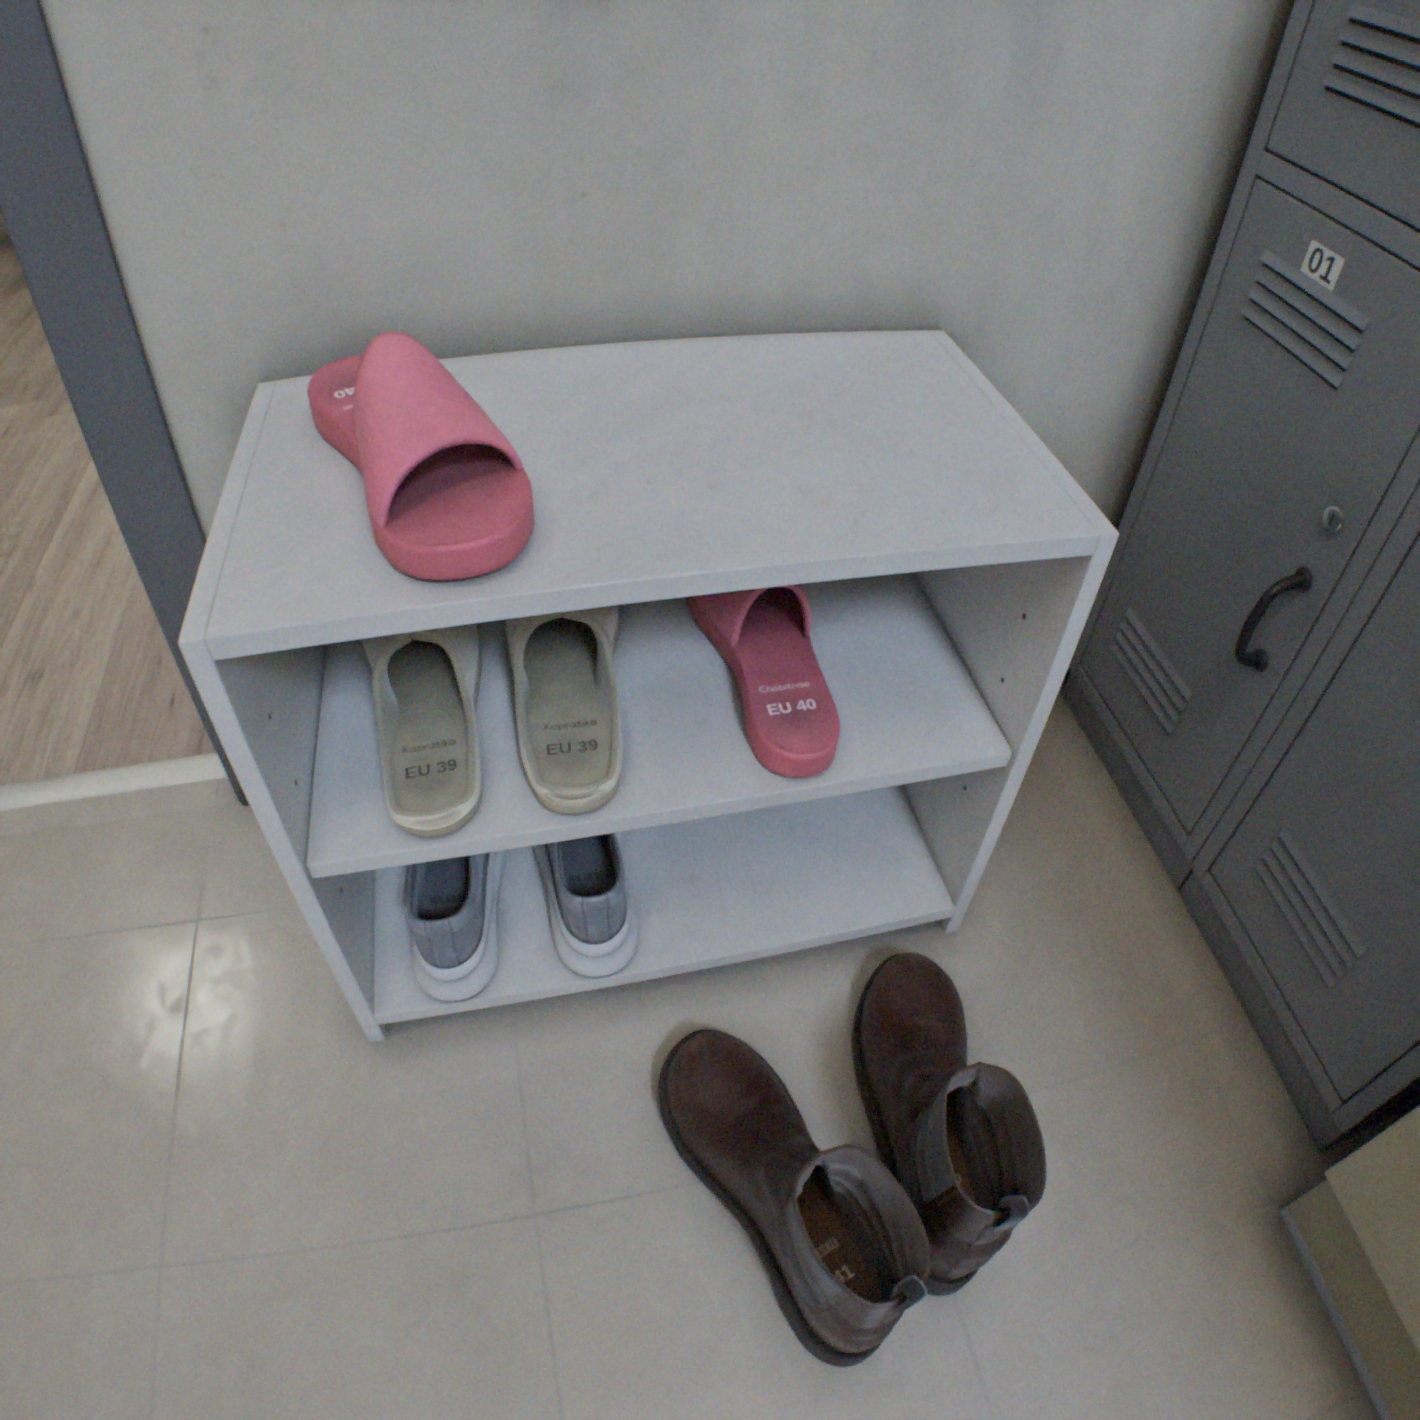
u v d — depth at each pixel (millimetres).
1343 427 648
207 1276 642
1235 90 668
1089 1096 794
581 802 650
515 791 674
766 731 690
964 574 775
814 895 876
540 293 677
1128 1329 655
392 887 853
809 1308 593
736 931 845
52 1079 732
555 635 770
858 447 626
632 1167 738
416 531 495
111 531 1289
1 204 513
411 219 613
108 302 580
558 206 634
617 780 674
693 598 800
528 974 803
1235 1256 692
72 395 616
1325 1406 608
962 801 834
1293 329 679
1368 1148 552
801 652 756
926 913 868
